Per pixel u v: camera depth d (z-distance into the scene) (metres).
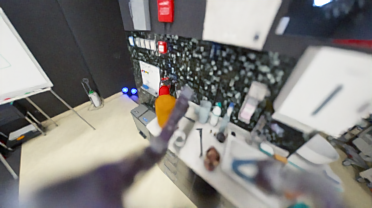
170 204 1.102
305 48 0.439
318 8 0.370
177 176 0.968
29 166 1.215
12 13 1.140
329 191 0.168
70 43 1.695
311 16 0.389
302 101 0.441
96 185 0.146
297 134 0.596
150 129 0.797
